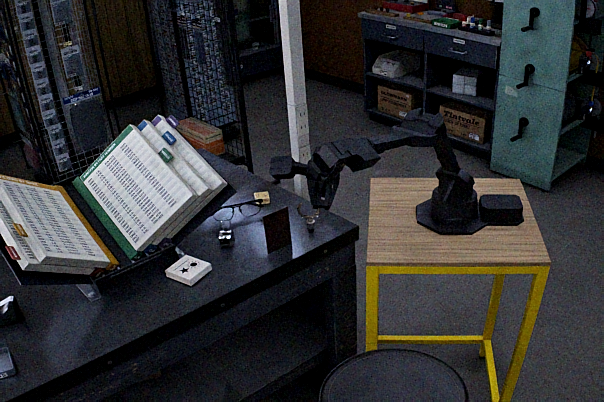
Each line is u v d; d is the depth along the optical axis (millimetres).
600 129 3403
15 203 1225
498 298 2143
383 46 4325
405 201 1788
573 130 3673
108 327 1246
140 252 1384
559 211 3301
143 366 1265
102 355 1169
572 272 2804
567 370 2240
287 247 1490
